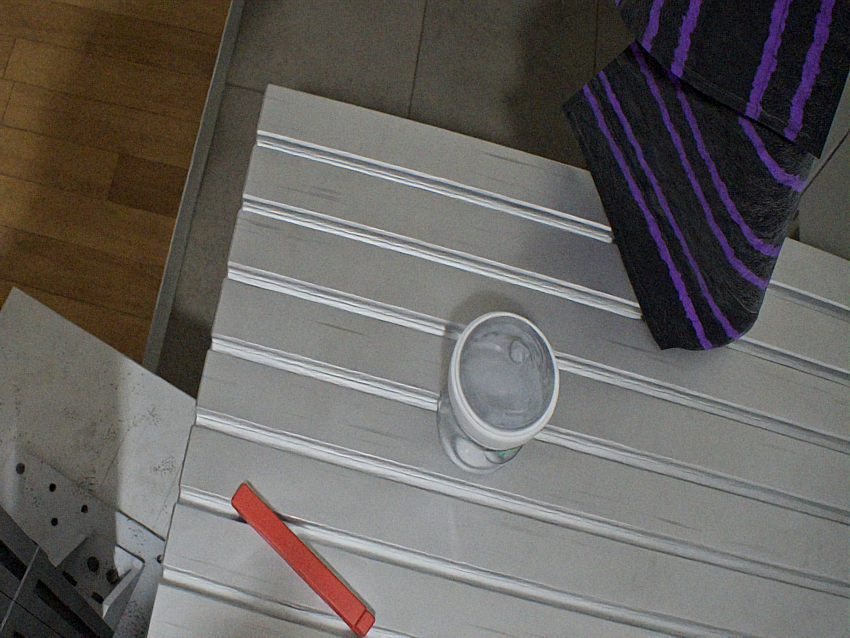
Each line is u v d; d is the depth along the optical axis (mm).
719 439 667
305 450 680
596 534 651
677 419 672
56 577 629
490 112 1575
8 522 506
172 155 1553
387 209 718
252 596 650
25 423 938
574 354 686
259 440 682
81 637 757
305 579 633
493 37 1617
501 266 707
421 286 701
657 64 600
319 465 665
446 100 1581
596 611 646
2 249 1509
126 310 1480
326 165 729
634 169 675
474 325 594
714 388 678
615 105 663
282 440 682
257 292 700
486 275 717
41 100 1585
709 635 640
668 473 673
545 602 649
